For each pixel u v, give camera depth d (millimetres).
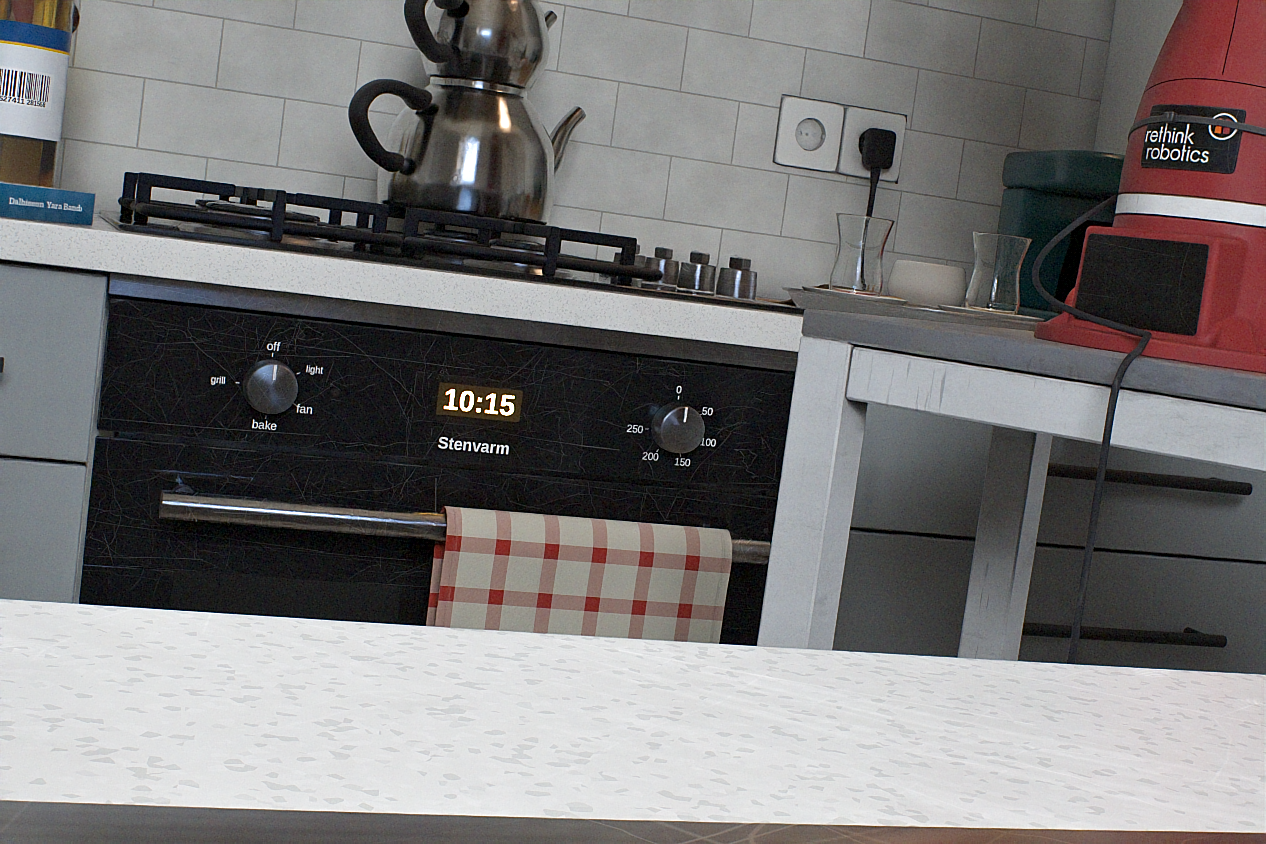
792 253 2203
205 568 1442
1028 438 1305
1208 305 1015
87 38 1922
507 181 1812
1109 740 170
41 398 1387
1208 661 1752
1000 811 142
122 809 104
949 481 1638
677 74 2129
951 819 138
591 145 2108
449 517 1435
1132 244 1059
